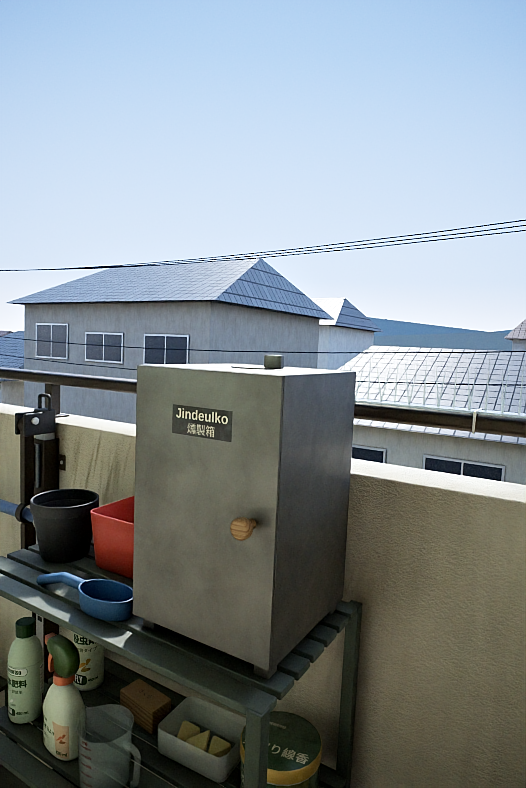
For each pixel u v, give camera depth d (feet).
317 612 2.527
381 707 2.930
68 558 3.267
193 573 2.318
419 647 2.797
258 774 1.993
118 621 2.608
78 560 3.307
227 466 2.188
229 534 2.201
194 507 2.294
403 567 2.822
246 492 2.144
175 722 3.340
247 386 2.114
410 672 2.831
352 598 2.989
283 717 2.996
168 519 2.379
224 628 2.243
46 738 3.050
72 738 2.976
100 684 3.668
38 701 3.299
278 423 2.047
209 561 2.266
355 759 3.031
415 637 2.806
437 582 2.729
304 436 2.240
